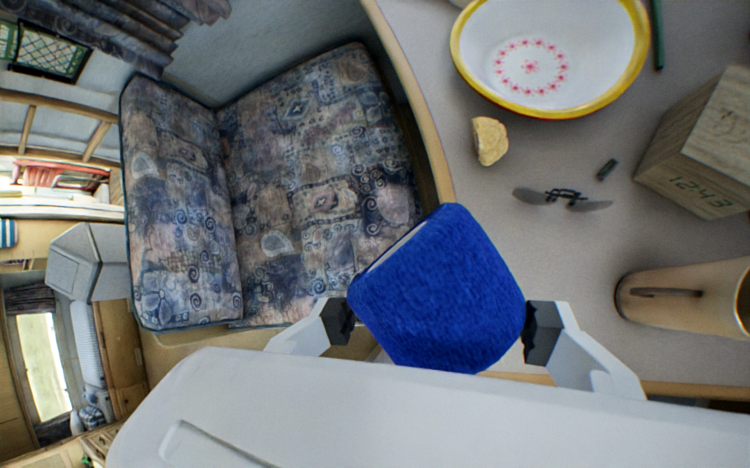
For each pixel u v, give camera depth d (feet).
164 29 0.922
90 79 1.374
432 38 0.383
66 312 7.500
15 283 6.131
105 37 0.815
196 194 2.046
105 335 6.468
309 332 0.340
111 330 6.591
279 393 0.239
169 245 1.902
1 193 4.726
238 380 0.286
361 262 1.791
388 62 1.198
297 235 2.078
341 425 0.180
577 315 0.428
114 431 6.147
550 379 0.558
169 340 2.427
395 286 0.208
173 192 1.860
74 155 2.297
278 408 0.227
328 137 1.572
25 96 1.132
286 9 0.837
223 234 2.384
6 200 3.266
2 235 3.333
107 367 6.555
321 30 1.005
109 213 4.907
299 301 2.250
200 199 2.088
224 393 0.284
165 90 1.634
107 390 6.702
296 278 2.205
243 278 2.606
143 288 1.918
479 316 0.166
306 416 0.204
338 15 0.818
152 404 0.328
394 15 0.409
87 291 4.221
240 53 1.352
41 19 0.501
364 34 0.949
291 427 0.205
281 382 0.248
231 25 1.022
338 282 1.964
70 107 1.468
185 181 1.936
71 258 3.563
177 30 0.962
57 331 7.244
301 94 1.535
